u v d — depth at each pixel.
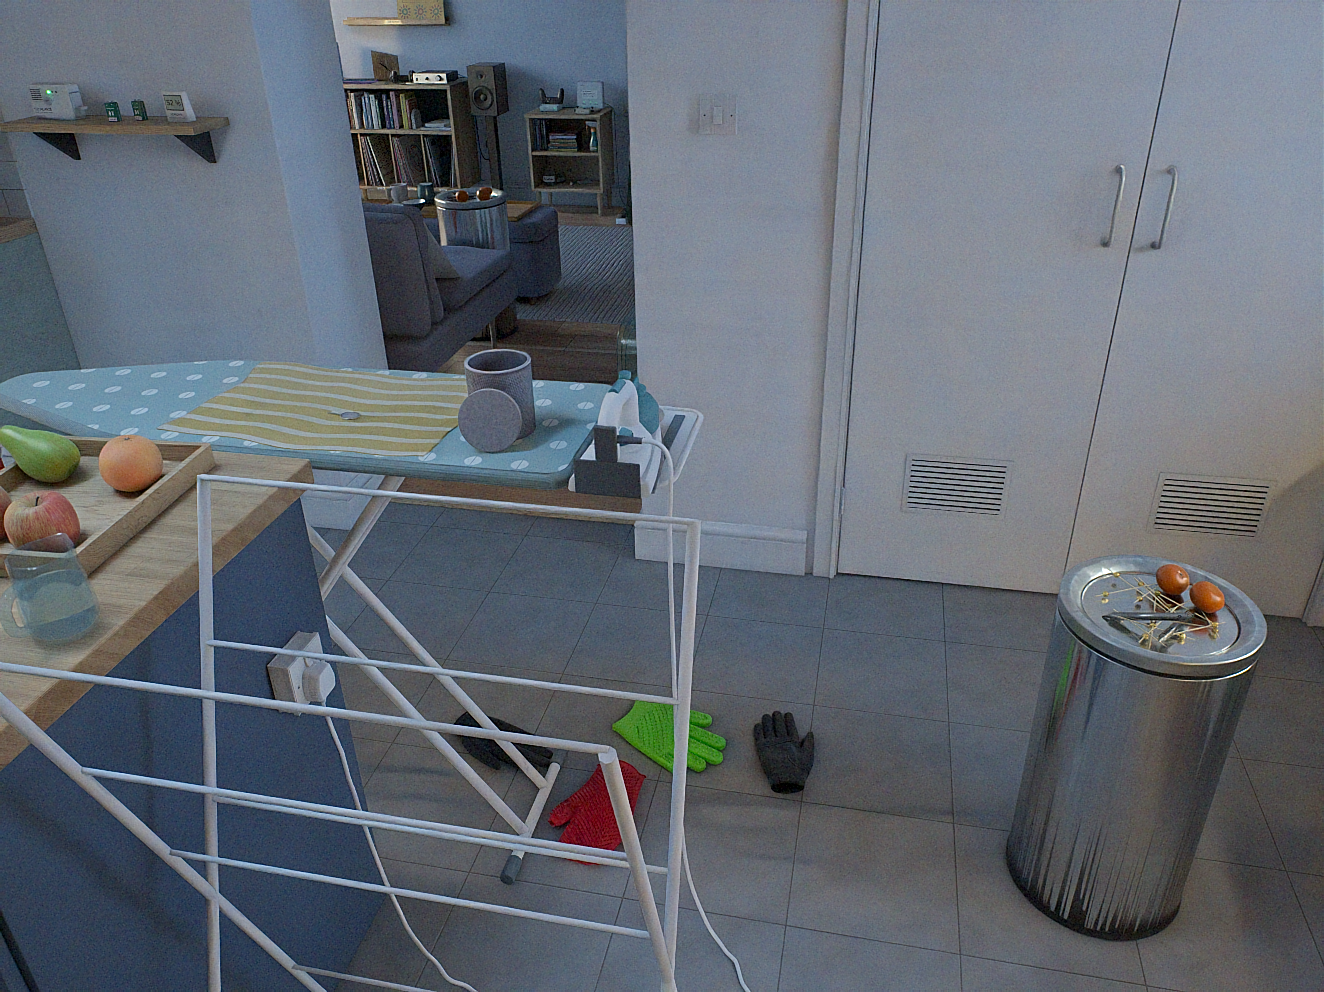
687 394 2.621
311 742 1.559
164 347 2.898
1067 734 1.646
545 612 2.656
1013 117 2.155
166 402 1.699
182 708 1.249
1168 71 2.056
